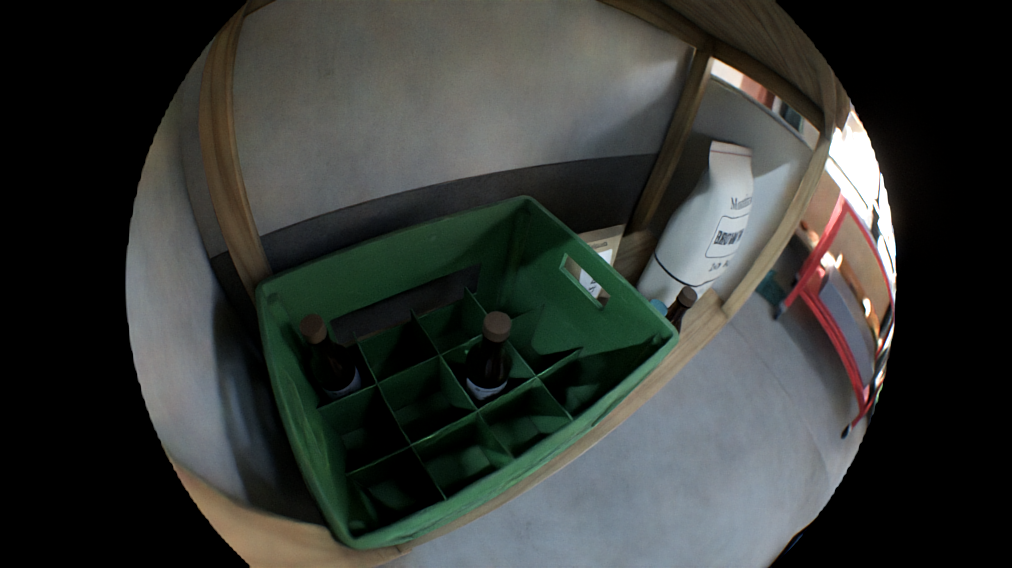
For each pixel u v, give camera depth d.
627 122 0.687
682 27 0.474
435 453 0.438
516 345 0.591
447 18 0.330
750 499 0.551
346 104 0.348
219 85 0.164
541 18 0.394
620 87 0.593
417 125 0.436
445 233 0.436
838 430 0.669
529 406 0.502
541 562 0.467
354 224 0.484
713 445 0.682
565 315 0.510
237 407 0.285
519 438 0.495
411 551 0.441
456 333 0.613
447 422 0.494
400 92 0.382
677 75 0.650
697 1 0.262
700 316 0.771
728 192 0.507
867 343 0.622
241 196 0.285
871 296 0.949
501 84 0.459
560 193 0.732
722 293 0.882
